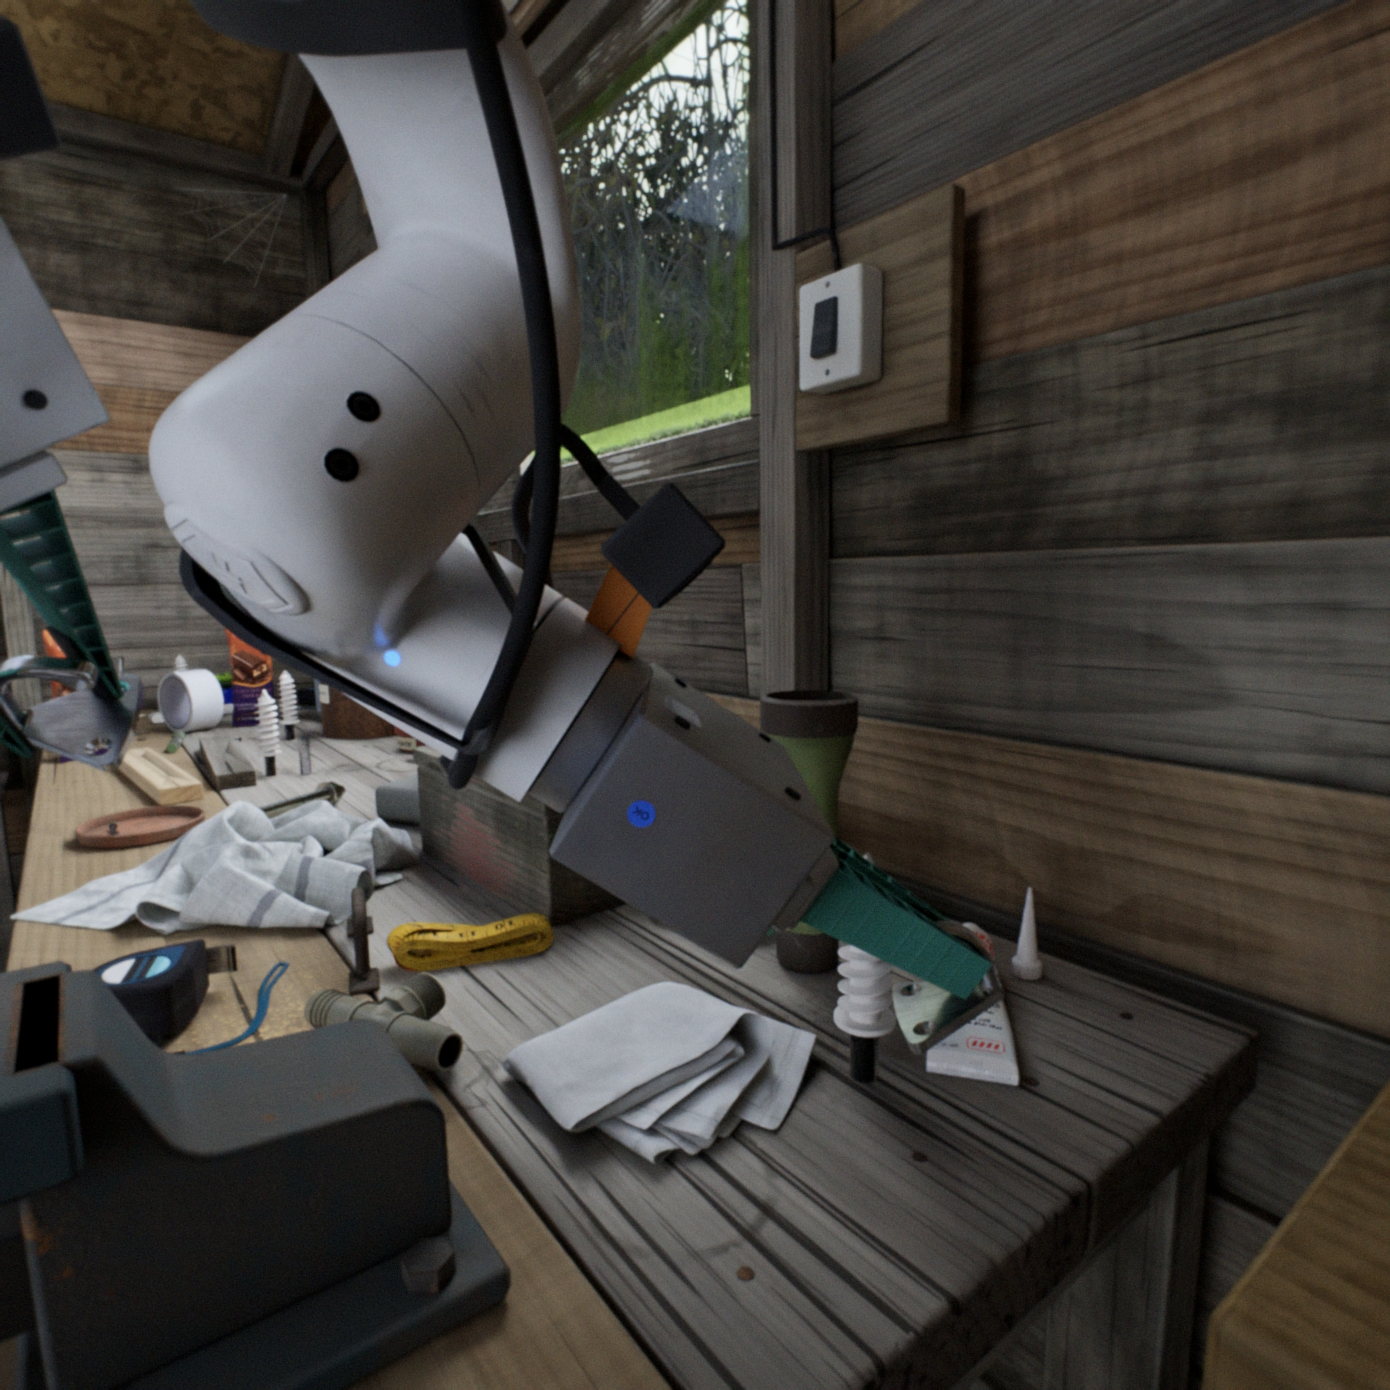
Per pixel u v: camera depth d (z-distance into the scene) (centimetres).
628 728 26.1
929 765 67.6
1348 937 45.9
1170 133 49.0
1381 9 40.7
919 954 31.8
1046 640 58.7
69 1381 23.1
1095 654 56.0
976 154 59.8
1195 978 52.5
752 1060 41.0
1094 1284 49.5
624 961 55.0
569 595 113.0
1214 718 50.6
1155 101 49.4
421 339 22.2
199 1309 25.1
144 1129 23.7
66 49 149.1
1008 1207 32.7
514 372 24.3
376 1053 31.6
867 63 65.8
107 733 32.3
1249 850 49.4
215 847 63.7
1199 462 49.9
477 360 23.2
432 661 27.6
